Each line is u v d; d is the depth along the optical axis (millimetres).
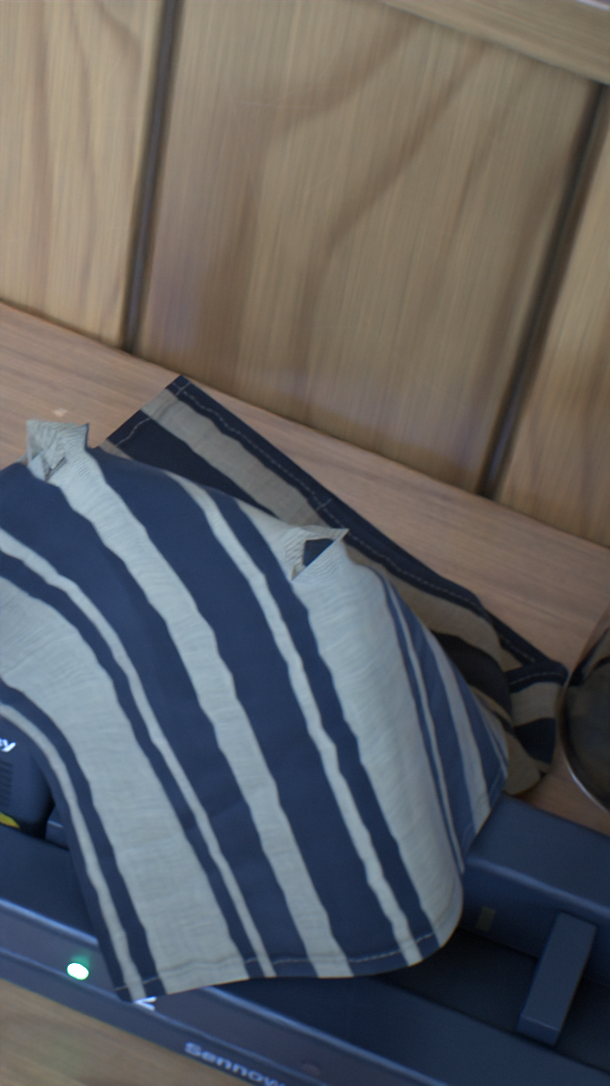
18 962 971
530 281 1021
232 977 926
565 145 969
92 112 1058
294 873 888
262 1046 943
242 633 855
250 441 1116
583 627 1076
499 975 972
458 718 920
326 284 1068
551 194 988
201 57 1015
